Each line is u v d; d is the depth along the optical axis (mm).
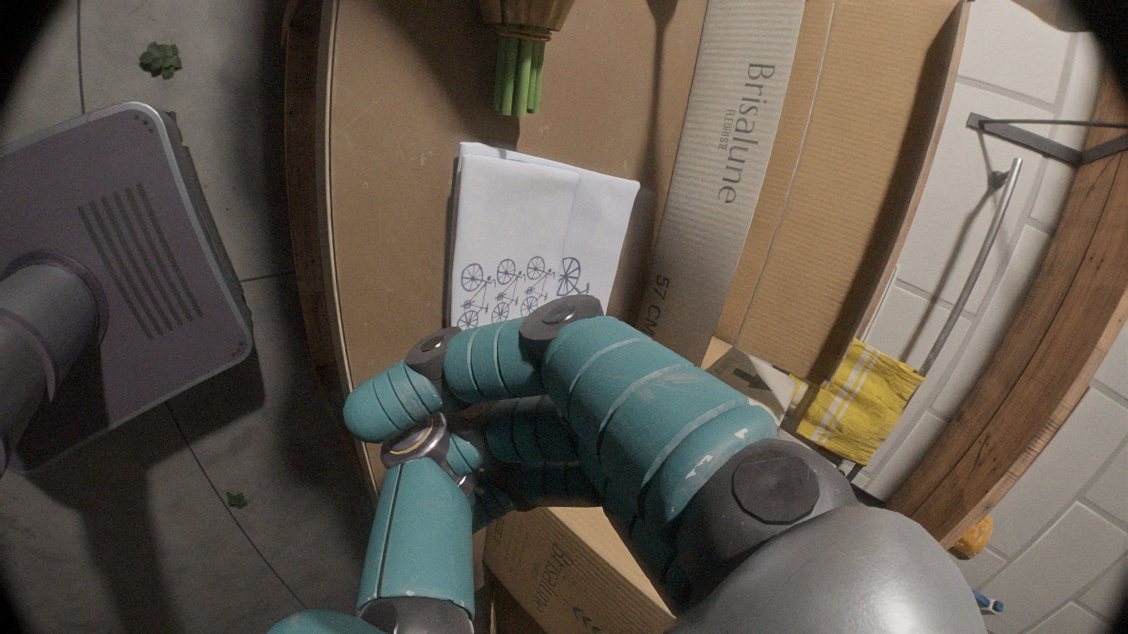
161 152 334
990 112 305
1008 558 378
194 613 822
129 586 606
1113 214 157
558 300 118
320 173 149
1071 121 178
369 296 184
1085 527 261
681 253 381
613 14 204
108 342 359
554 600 335
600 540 282
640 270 403
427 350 123
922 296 474
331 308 187
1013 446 269
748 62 263
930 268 452
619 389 69
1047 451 328
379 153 152
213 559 855
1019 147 288
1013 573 366
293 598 1205
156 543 676
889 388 484
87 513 488
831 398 560
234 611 970
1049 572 307
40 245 227
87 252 293
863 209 349
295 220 603
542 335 100
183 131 466
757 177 298
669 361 72
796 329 452
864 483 608
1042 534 328
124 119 268
